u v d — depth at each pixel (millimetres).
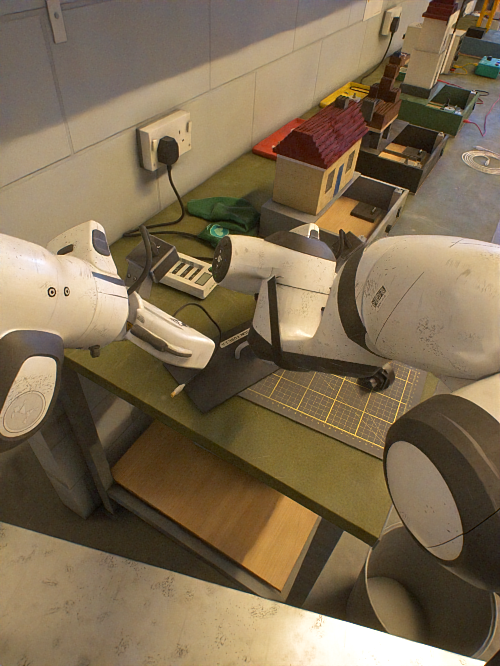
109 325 436
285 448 695
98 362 789
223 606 701
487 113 1776
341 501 641
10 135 718
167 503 1329
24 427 370
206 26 1011
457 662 669
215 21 1030
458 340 289
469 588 1148
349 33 1720
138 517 1489
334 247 756
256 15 1157
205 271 936
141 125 961
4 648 647
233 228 1074
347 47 1758
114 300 435
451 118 1544
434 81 1611
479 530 224
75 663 640
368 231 1117
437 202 1258
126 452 1434
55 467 1234
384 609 1342
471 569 236
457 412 251
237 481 1389
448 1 1443
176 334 465
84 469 1336
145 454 1433
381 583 1390
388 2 1948
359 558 1442
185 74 1015
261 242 631
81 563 731
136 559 1400
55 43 720
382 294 343
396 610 1342
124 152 950
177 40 951
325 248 598
